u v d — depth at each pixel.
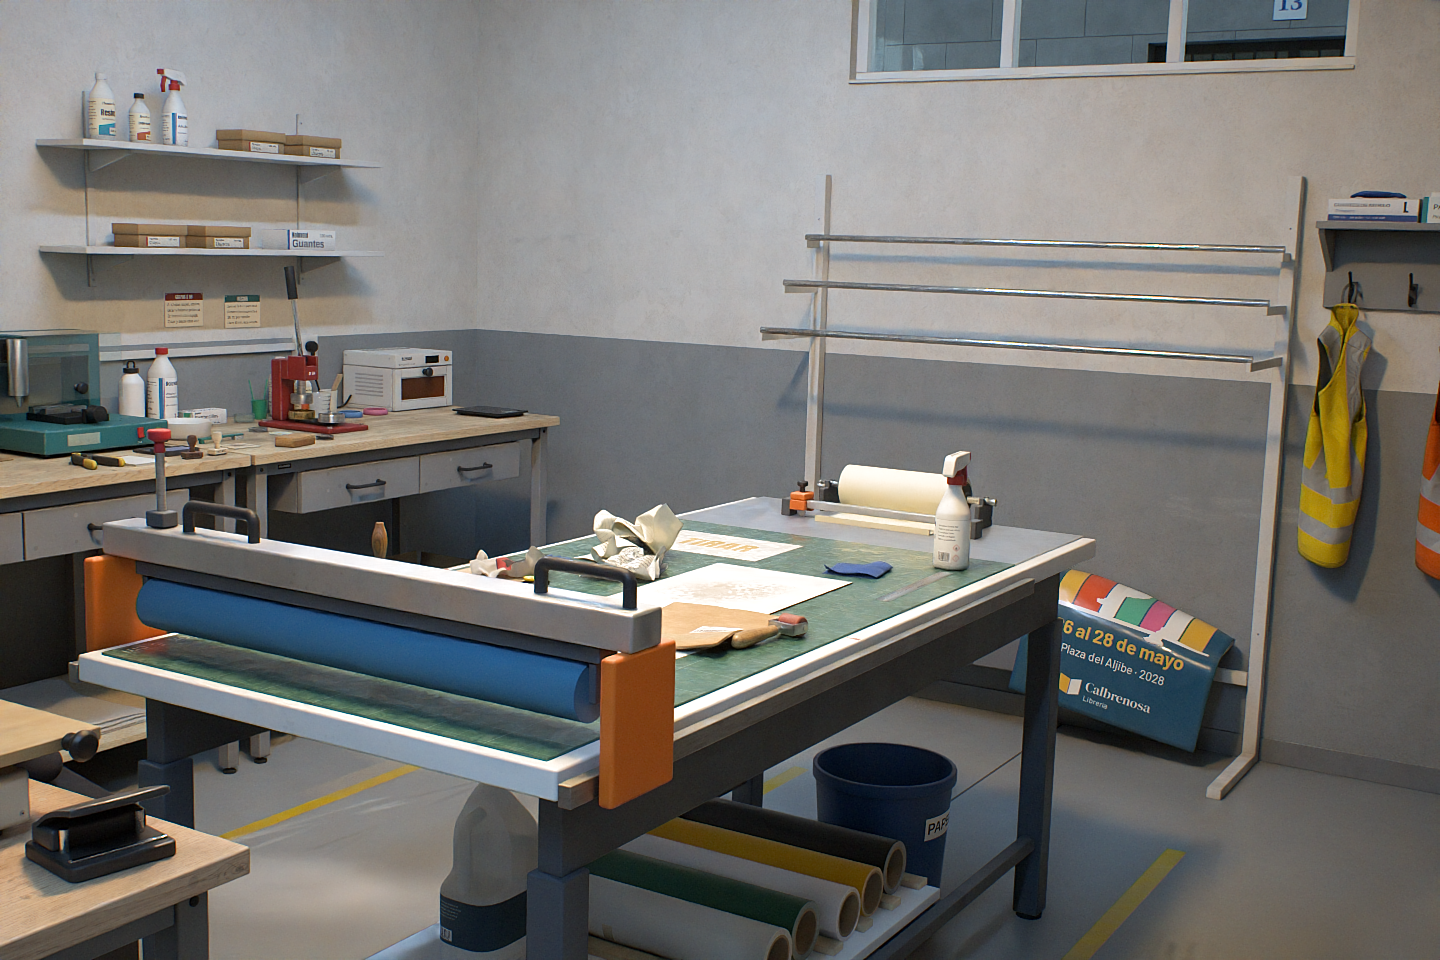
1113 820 4.359
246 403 5.380
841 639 2.648
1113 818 4.374
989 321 5.215
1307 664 4.807
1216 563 4.916
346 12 5.584
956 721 5.230
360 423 5.047
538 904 2.087
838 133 5.423
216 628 2.371
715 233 5.719
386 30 5.756
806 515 3.825
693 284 5.791
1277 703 4.866
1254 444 4.817
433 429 5.127
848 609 2.848
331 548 5.785
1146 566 5.032
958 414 5.308
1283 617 4.829
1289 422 4.757
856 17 5.380
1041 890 3.692
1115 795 4.560
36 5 4.573
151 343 5.028
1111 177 4.954
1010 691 5.319
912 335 4.926
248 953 3.409
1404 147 4.512
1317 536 4.625
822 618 2.774
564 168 6.033
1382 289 4.565
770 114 5.551
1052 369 5.121
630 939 2.930
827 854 3.207
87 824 1.627
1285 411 4.749
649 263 5.880
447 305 6.182
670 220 5.812
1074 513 5.136
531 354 6.212
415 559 5.841
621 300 5.963
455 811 4.283
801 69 5.470
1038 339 5.135
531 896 2.092
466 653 2.133
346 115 5.633
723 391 5.775
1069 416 5.109
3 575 4.668
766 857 3.221
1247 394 4.812
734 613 2.757
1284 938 3.634
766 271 5.628
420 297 6.048
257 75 5.278
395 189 5.877
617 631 1.990
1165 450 4.960
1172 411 4.935
